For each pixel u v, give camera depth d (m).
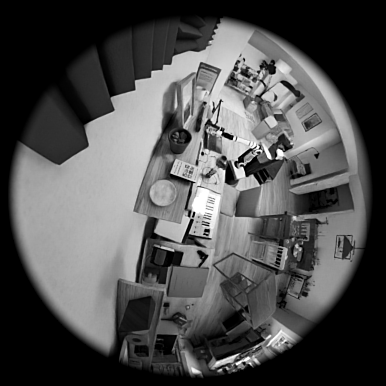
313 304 0.881
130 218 0.361
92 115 0.064
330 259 1.132
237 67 2.541
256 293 0.803
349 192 1.419
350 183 0.968
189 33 0.076
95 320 0.091
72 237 0.089
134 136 0.215
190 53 0.230
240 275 1.735
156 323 0.250
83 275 0.102
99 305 0.128
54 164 0.052
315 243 1.650
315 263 1.419
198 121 0.502
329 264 1.098
